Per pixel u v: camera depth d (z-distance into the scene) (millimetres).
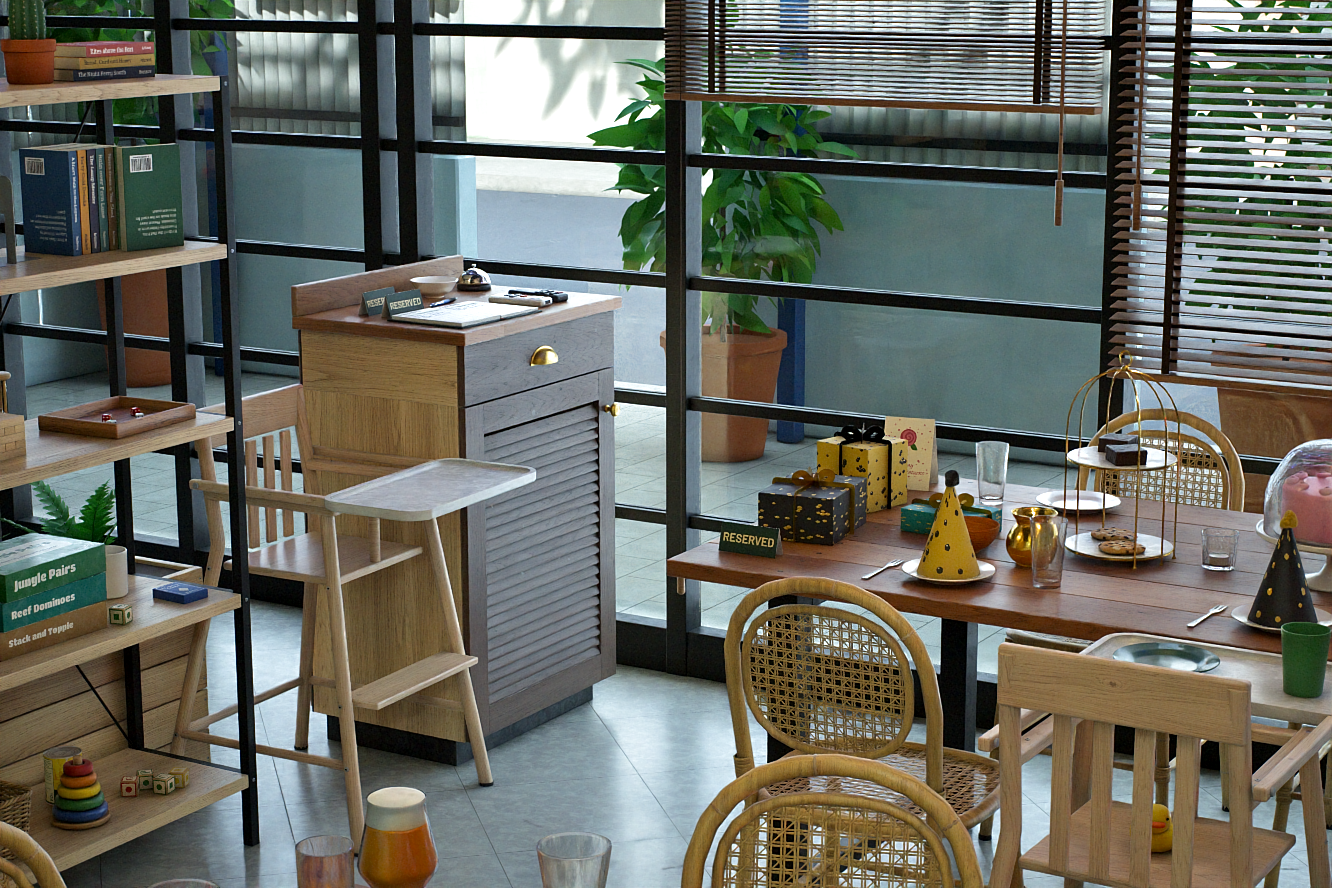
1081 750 3682
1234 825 3239
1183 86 5158
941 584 4194
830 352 9033
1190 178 5163
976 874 2919
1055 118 8483
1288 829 5097
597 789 5347
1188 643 3851
